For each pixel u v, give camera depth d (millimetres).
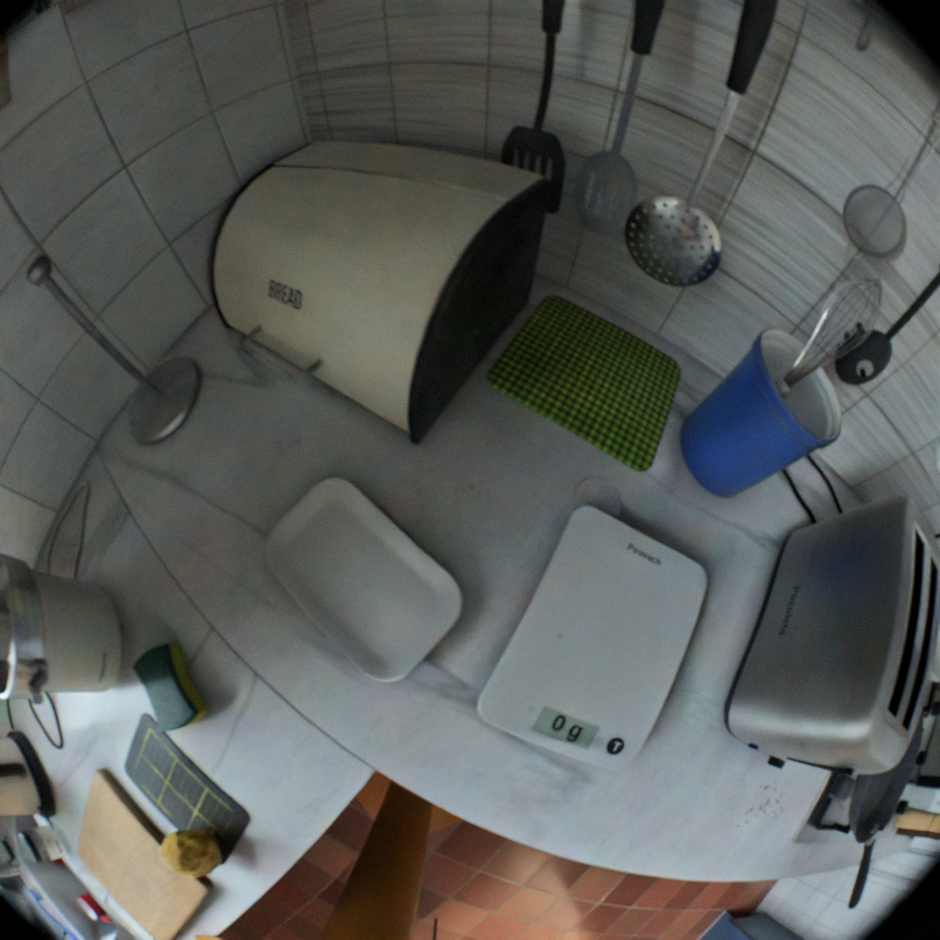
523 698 259
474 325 331
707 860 164
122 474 360
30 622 141
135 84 132
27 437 252
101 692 229
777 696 186
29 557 284
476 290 290
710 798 206
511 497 348
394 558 320
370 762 249
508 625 301
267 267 323
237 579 314
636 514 339
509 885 689
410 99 312
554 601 292
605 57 173
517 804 230
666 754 239
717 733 240
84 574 302
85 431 354
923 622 93
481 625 302
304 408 391
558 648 276
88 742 203
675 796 216
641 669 263
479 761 251
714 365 410
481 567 322
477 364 403
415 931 565
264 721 259
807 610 211
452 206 263
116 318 332
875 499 308
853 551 184
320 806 225
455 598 298
